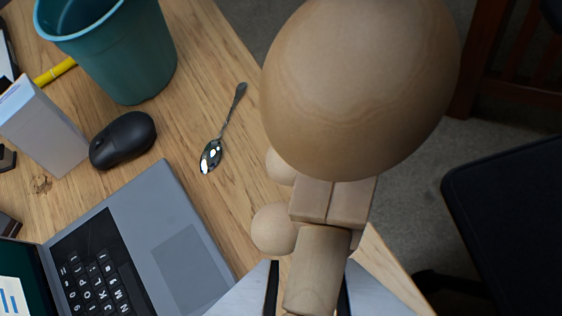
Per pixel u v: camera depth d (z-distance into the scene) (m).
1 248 0.558
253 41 1.467
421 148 1.115
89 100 0.683
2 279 0.526
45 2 0.558
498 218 0.611
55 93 0.729
